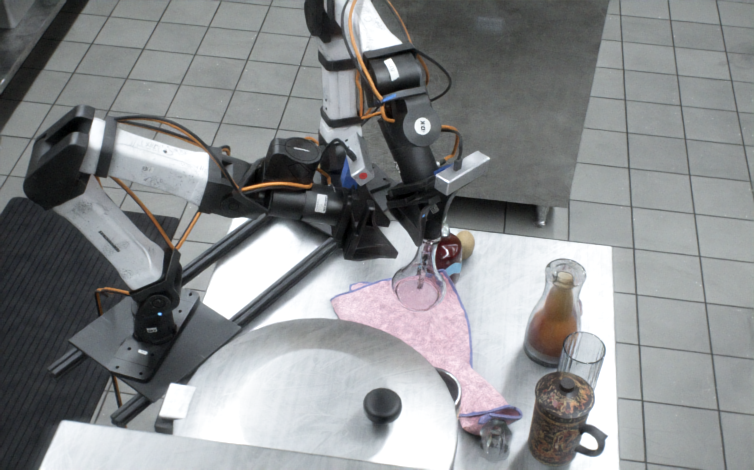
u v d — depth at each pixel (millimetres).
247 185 1487
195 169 1460
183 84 3827
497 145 3064
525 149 3060
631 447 2703
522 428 1624
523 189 3160
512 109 2972
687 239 3295
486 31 2816
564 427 1505
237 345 1160
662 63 4029
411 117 1462
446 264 1796
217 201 1484
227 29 4109
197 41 4040
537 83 2903
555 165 3083
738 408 2808
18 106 3697
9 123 3623
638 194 3449
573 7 2733
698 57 4068
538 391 1517
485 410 1614
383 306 1781
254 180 1524
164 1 4249
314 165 1469
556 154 3056
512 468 1569
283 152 1456
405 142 1485
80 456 728
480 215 3348
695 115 3785
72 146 1386
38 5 3817
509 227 3310
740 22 4270
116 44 4006
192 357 1673
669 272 3183
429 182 1533
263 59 3963
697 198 3444
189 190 1473
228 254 1887
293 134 3628
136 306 1651
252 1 4270
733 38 4178
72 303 3006
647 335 2991
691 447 2709
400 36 2864
